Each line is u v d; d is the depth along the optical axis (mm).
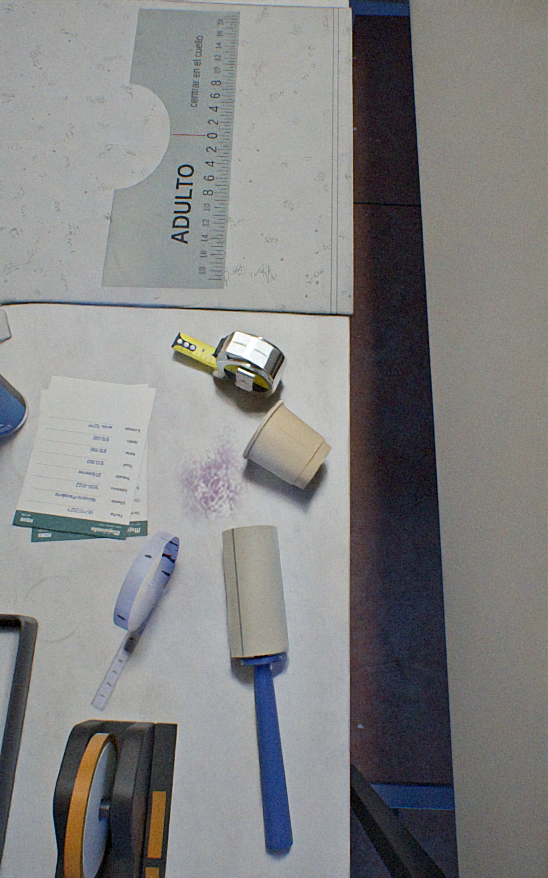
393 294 1563
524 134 338
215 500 561
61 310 625
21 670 487
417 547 1351
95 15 759
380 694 1251
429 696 1251
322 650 520
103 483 563
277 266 640
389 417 1452
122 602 456
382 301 1556
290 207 665
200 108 711
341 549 548
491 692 357
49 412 586
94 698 503
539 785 291
